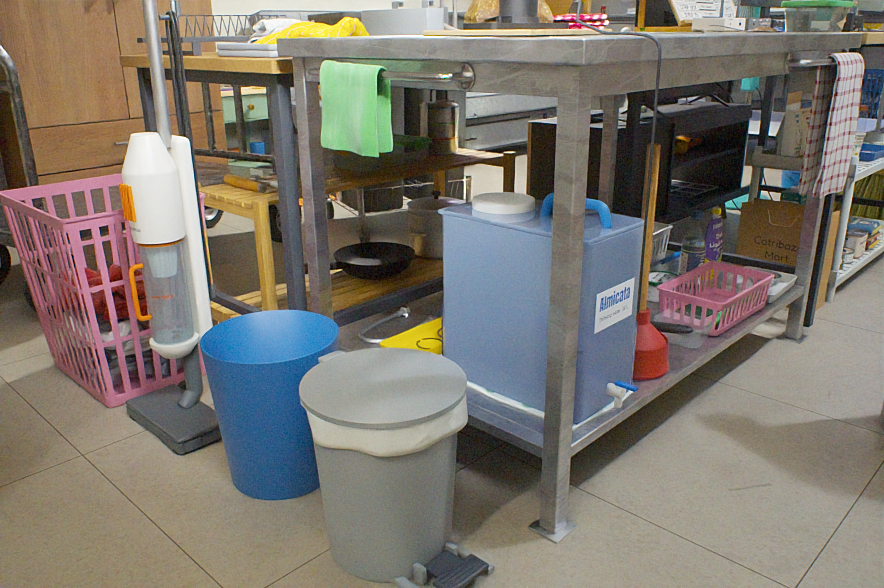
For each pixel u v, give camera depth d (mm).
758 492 1353
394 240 2999
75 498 1355
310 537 1247
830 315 2177
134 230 1423
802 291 1939
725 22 2046
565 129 1020
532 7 1154
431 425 1042
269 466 1311
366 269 2237
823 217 1985
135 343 1671
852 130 1701
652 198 1368
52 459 1481
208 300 1541
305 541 1237
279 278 2555
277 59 1436
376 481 1062
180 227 1450
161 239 1425
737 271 1835
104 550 1218
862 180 3011
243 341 1437
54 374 1852
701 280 1849
